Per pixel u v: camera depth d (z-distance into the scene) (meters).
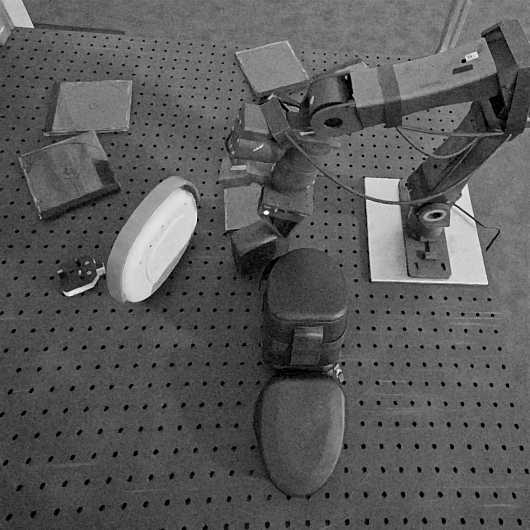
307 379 0.720
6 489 0.693
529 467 0.768
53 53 1.135
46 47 1.143
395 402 0.802
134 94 1.092
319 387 0.718
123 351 0.796
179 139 1.037
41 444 0.722
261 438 0.691
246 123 0.663
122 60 1.146
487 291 0.918
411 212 0.925
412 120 1.137
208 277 0.875
